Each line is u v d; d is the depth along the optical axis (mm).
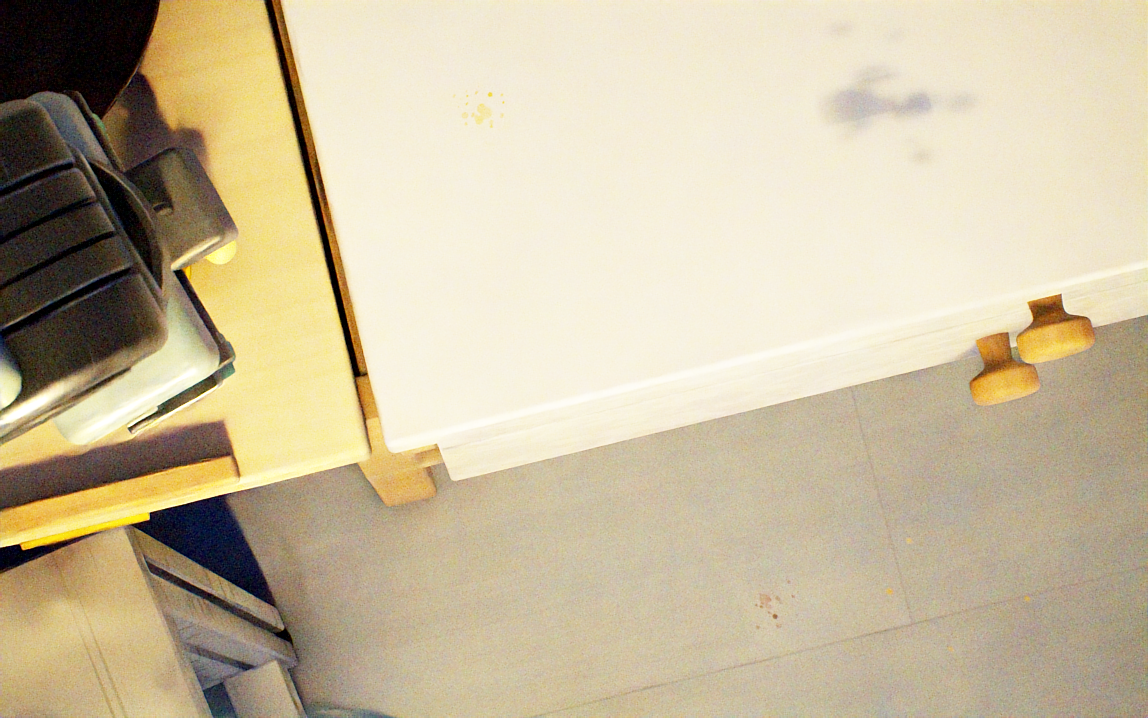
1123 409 1825
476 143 1070
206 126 1070
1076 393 1827
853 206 1068
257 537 1807
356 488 1813
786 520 1813
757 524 1812
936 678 1799
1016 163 1071
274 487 1812
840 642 1801
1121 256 1066
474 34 1076
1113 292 1236
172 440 1052
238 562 1805
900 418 1823
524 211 1066
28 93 1069
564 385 1057
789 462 1818
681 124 1072
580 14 1078
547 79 1074
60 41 1072
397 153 1069
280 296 1060
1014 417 1824
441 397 1055
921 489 1816
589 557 1808
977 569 1809
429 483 1735
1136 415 1825
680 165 1069
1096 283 1079
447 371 1057
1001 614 1805
